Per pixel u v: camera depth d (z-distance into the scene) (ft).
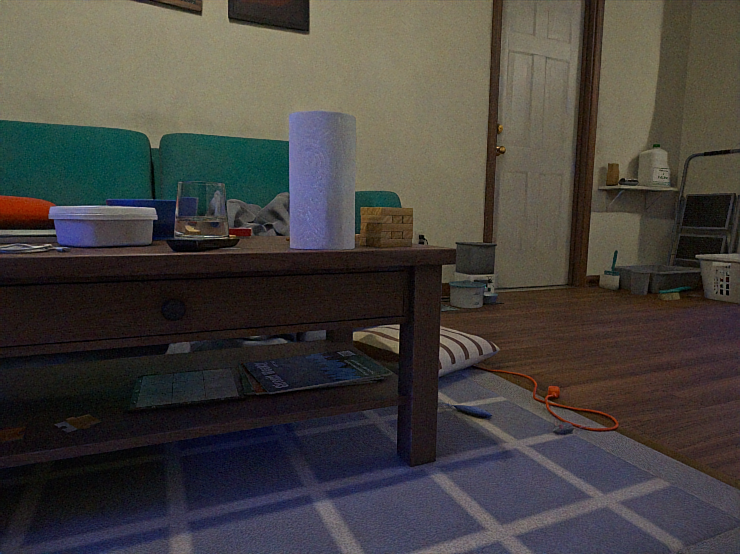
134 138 6.524
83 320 2.357
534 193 11.022
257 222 5.873
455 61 9.535
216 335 2.626
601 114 11.221
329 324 2.882
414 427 3.132
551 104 10.925
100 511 2.645
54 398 3.019
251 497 2.800
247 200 6.990
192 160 6.746
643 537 2.492
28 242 2.947
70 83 7.052
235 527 2.530
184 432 2.619
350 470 3.113
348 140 2.751
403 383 3.196
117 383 3.300
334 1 8.447
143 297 2.452
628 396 4.521
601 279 11.484
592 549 2.398
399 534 2.494
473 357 4.974
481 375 5.066
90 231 2.621
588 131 11.123
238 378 3.376
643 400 4.426
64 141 6.147
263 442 3.477
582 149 11.246
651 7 11.458
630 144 11.706
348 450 3.377
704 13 11.750
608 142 11.411
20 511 2.632
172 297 2.508
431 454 3.212
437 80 9.427
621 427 3.843
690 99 12.141
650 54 11.623
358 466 3.164
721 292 10.075
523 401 4.367
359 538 2.459
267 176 7.140
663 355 5.895
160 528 2.512
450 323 7.494
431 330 3.096
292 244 2.834
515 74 10.441
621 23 11.141
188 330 2.559
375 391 3.223
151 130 7.547
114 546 2.370
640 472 3.133
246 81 8.023
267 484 2.938
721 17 11.406
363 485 2.942
